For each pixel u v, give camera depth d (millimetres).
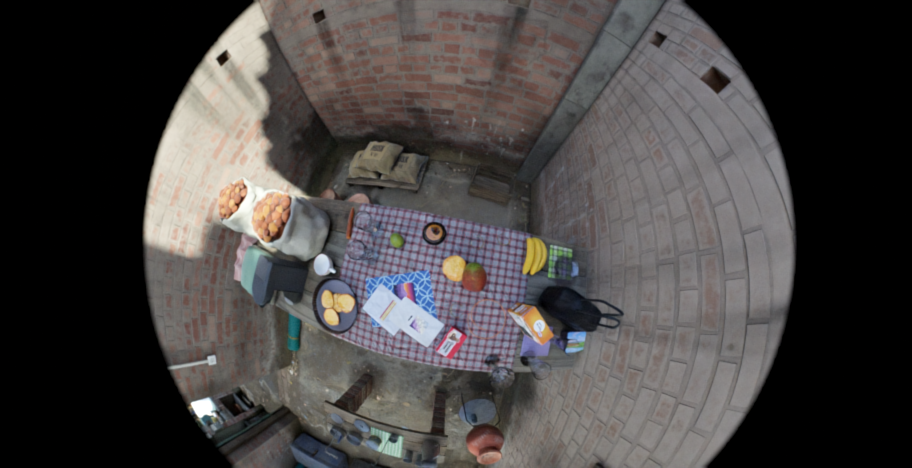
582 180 1036
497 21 496
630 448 186
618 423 314
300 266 640
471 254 792
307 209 562
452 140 1679
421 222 803
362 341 642
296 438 719
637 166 560
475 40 651
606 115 734
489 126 1424
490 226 831
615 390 426
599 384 525
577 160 1106
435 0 362
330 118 1305
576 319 571
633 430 234
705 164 212
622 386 407
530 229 1907
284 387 1077
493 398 1405
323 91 939
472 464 1155
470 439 814
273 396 959
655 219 469
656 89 321
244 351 598
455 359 677
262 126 623
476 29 569
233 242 631
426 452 608
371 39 579
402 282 730
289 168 1129
